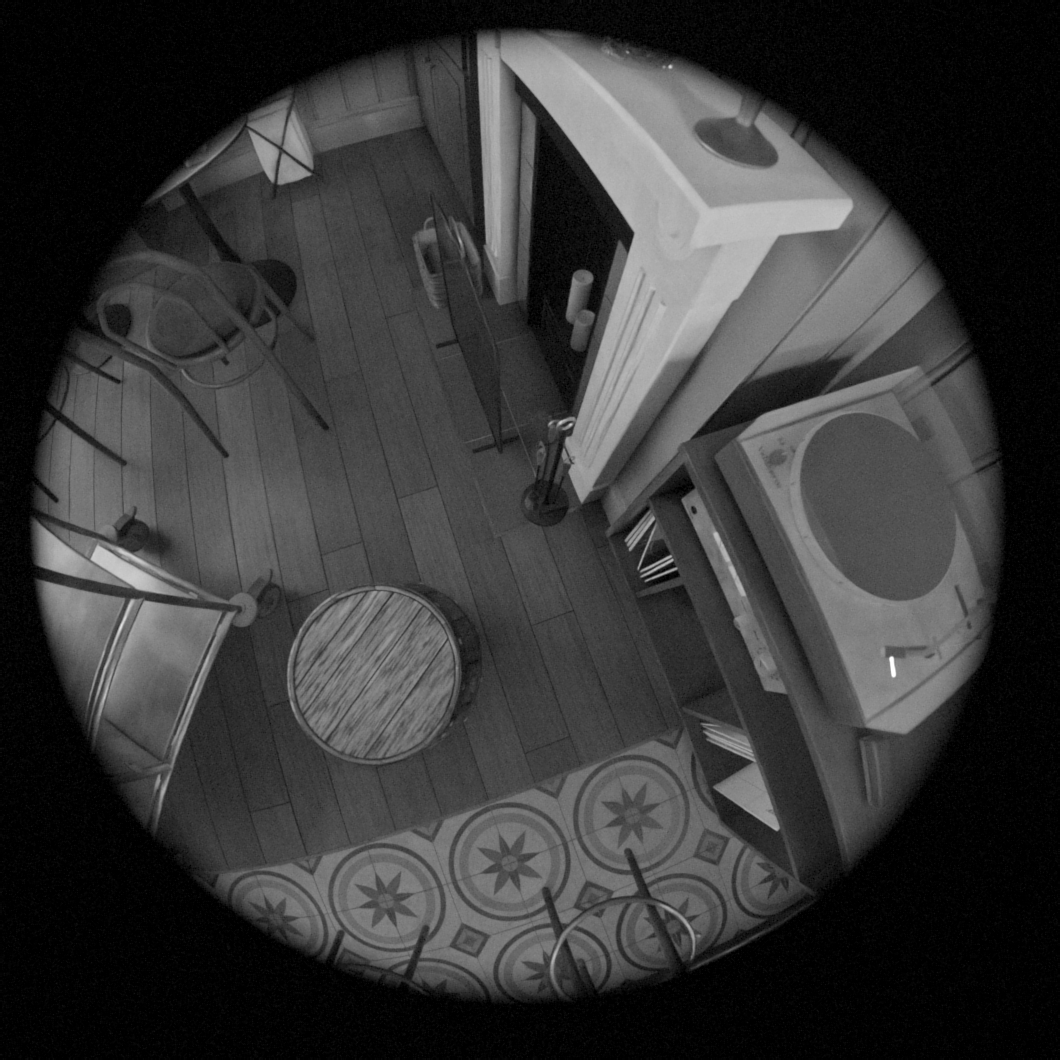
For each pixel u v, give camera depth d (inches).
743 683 31.85
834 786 21.67
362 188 75.25
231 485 58.02
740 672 32.08
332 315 66.37
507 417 61.82
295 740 49.17
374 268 69.30
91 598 31.40
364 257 69.98
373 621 36.51
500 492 58.60
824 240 16.60
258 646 52.14
